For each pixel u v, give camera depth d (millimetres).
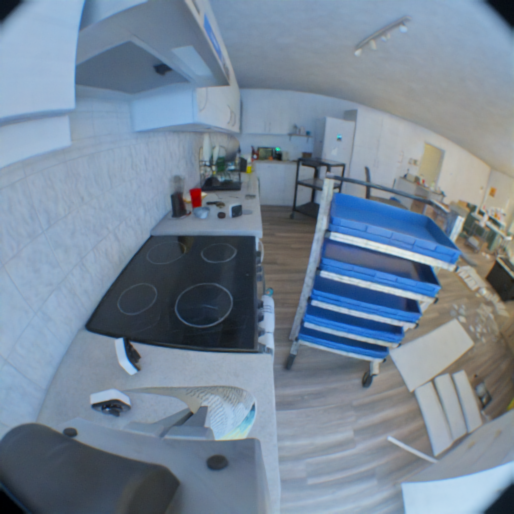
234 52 1399
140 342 456
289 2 539
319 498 470
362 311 833
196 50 254
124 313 516
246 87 2918
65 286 391
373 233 637
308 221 3280
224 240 897
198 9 134
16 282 223
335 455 689
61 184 352
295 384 1118
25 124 80
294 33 953
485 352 937
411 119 2859
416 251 590
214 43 260
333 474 587
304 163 2767
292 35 992
